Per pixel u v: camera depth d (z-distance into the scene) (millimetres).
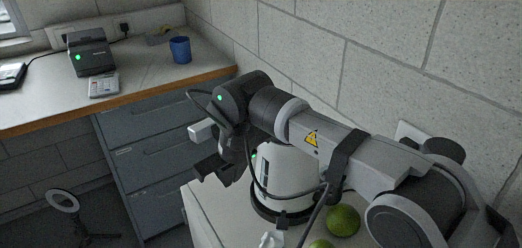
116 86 1157
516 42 459
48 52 1457
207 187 824
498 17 468
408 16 591
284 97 386
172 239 1675
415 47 599
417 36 588
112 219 1785
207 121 556
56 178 1812
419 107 632
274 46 1027
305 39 877
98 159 1892
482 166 560
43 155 1711
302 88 965
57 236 1703
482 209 298
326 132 346
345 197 789
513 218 542
